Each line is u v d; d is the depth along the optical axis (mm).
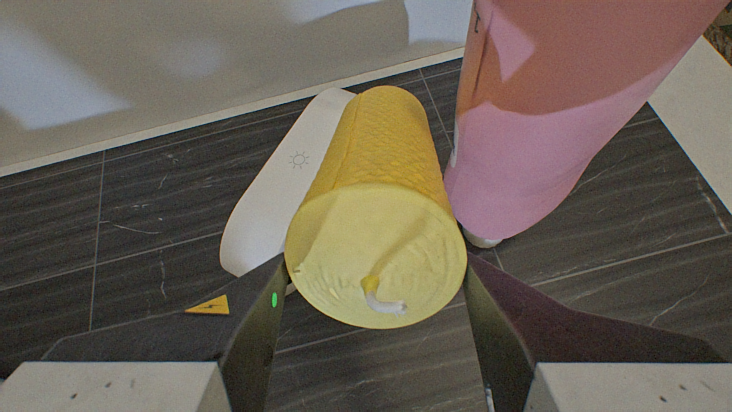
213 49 379
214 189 402
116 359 76
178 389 67
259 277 111
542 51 122
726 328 297
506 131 162
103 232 394
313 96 442
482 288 104
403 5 385
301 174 288
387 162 126
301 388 311
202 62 389
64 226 402
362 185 109
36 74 359
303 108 436
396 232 109
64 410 64
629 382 66
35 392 67
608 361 73
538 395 69
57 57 349
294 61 414
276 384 315
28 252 394
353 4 371
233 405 80
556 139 154
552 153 164
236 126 435
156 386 67
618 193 353
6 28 317
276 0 349
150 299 358
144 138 445
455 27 424
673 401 63
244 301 96
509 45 131
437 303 126
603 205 349
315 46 403
